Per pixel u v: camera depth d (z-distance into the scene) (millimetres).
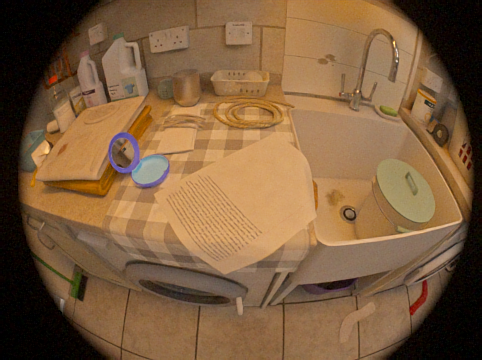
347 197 802
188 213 332
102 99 636
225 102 588
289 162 418
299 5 489
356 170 836
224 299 703
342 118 676
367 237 605
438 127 504
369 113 694
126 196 353
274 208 341
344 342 758
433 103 536
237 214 333
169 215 328
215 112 540
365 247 354
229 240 299
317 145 763
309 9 495
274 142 463
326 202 786
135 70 582
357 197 800
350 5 448
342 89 652
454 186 396
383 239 333
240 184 377
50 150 381
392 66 394
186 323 885
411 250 424
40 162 355
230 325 896
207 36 596
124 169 372
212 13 530
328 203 782
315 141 752
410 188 484
